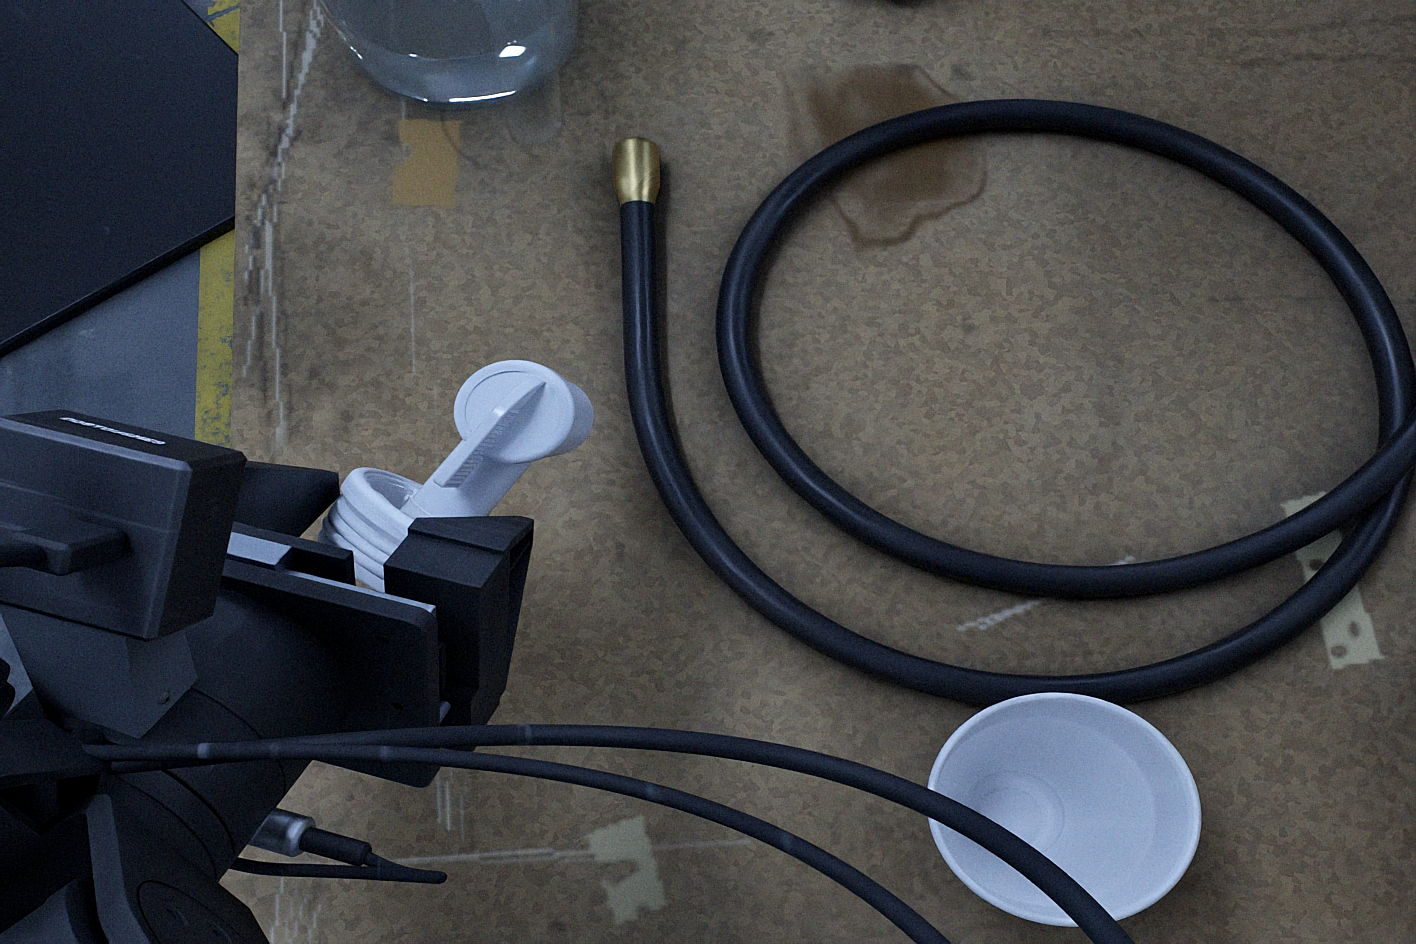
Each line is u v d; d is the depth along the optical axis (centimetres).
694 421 57.8
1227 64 64.0
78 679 29.4
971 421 58.0
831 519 55.6
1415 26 64.8
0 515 27.6
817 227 60.9
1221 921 51.4
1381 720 54.0
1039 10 64.9
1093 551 56.1
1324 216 59.9
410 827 52.2
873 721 53.8
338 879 51.6
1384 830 52.6
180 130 160.5
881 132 60.9
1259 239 61.0
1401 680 54.5
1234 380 58.7
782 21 64.5
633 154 59.8
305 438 57.3
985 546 56.2
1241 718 54.0
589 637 54.7
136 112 161.2
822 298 59.8
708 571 55.7
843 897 51.6
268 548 34.7
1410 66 64.1
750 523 56.4
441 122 62.5
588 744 25.2
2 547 24.5
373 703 35.6
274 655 33.4
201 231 156.2
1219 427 58.0
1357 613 55.4
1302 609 53.9
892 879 51.8
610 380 58.4
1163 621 55.2
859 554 56.0
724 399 58.1
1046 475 57.2
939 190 61.5
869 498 56.8
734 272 58.6
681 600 55.3
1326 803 52.9
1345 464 57.5
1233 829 52.6
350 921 51.1
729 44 64.0
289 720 33.2
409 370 58.4
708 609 55.1
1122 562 56.0
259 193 61.1
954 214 61.2
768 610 53.9
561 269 60.1
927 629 55.0
